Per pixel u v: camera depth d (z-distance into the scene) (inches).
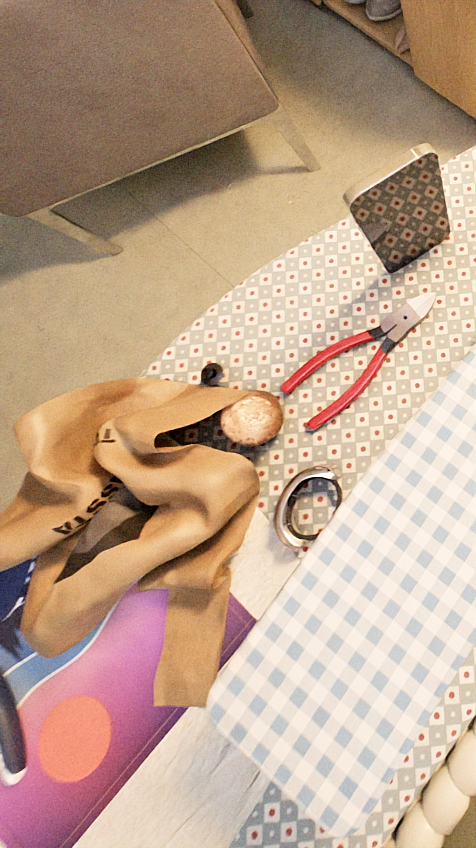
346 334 16.71
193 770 13.63
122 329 53.48
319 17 63.58
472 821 23.17
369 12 57.64
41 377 52.29
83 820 13.31
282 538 14.24
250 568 14.91
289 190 57.38
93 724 13.86
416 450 11.36
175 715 13.88
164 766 13.67
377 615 10.52
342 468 15.61
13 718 13.66
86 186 44.15
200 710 13.99
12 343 53.29
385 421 15.96
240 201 57.13
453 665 10.26
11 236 56.49
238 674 10.28
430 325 16.74
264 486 15.52
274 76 61.41
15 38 31.14
